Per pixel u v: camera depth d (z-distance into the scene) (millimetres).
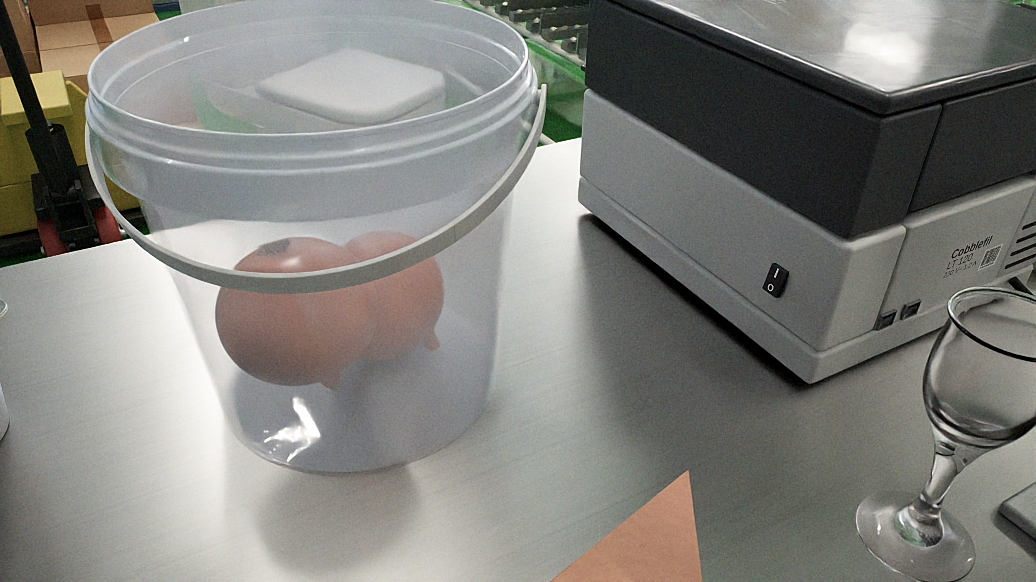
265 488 404
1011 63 407
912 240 436
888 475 417
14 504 393
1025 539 384
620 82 548
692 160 502
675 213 534
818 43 428
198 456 421
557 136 2836
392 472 414
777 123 430
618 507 397
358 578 361
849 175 397
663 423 446
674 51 489
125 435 433
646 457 425
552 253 594
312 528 383
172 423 441
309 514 390
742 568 368
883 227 427
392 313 431
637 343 506
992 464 424
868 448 433
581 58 2162
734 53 449
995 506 401
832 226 416
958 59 409
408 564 367
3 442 427
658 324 523
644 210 565
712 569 368
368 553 372
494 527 386
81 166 2052
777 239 454
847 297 433
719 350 501
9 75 2483
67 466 414
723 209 489
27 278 556
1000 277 522
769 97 430
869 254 421
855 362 478
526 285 558
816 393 469
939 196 434
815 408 458
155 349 494
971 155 428
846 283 425
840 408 459
